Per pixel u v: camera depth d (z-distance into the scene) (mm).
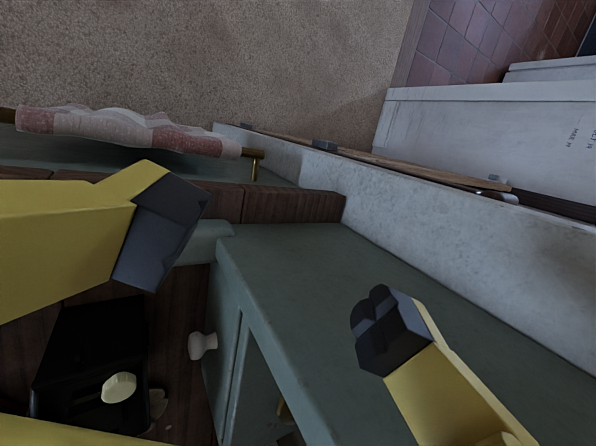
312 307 172
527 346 182
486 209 219
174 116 950
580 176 820
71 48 752
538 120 905
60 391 171
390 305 67
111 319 224
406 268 266
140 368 197
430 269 261
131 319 227
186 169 401
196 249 236
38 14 697
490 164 1029
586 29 2466
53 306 223
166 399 312
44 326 225
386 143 1449
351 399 116
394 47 1358
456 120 1139
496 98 1000
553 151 873
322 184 415
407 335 59
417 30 1396
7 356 218
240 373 208
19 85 725
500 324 202
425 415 58
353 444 98
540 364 166
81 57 769
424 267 267
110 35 784
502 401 132
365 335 68
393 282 231
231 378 229
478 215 224
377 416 111
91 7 742
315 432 108
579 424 129
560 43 2298
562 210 819
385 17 1263
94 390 184
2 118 253
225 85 1001
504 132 990
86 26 751
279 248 248
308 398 113
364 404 115
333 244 287
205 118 1007
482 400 51
